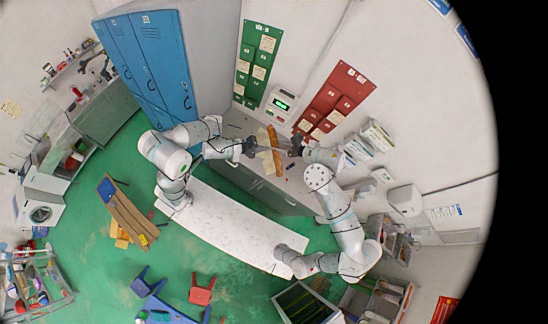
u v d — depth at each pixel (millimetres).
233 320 1158
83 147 1730
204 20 418
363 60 370
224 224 1019
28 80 612
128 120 2251
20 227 870
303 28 443
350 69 445
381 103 437
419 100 253
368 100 486
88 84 1509
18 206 722
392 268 837
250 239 977
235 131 1190
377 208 950
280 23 485
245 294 1322
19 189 816
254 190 1496
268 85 877
